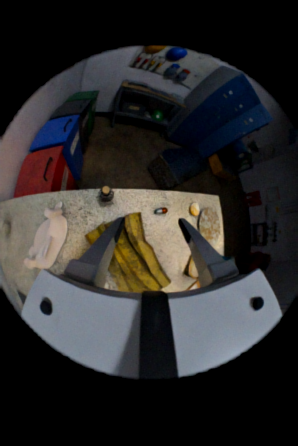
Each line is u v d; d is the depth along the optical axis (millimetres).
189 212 413
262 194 2336
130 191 318
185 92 692
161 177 1113
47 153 281
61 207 219
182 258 366
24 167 199
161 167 1015
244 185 3092
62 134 319
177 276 346
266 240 1987
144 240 309
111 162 1034
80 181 863
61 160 369
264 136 902
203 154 1550
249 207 2973
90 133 915
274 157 1387
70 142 422
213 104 593
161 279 304
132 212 311
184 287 353
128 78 436
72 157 535
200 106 687
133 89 526
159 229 342
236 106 457
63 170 425
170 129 1296
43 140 254
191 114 853
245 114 492
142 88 536
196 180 1613
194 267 389
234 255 2047
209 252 55
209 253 54
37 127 188
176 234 369
